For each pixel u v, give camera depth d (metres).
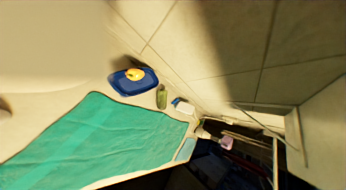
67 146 0.186
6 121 0.137
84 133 0.203
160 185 1.635
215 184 1.663
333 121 0.112
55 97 0.171
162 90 0.320
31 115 0.154
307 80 0.133
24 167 0.150
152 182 1.476
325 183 0.111
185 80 0.283
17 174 0.147
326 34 0.083
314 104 0.149
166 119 0.402
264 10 0.083
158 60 0.229
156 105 0.358
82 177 0.208
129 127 0.281
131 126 0.285
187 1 0.097
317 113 0.140
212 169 2.209
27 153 0.152
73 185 0.197
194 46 0.149
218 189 1.578
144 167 0.338
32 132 0.156
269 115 0.303
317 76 0.122
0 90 0.095
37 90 0.130
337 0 0.065
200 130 0.617
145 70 0.228
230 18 0.097
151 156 0.358
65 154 0.184
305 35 0.089
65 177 0.187
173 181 1.707
